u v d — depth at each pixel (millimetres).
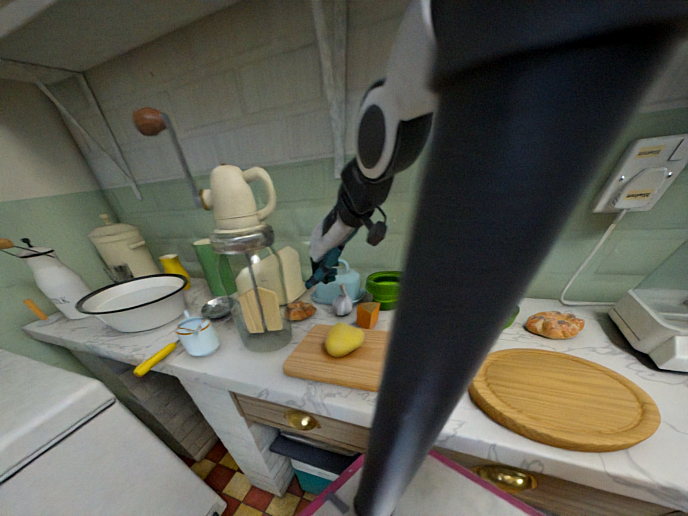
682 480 255
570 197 51
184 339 484
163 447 731
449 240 61
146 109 295
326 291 637
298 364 435
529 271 63
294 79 478
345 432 505
